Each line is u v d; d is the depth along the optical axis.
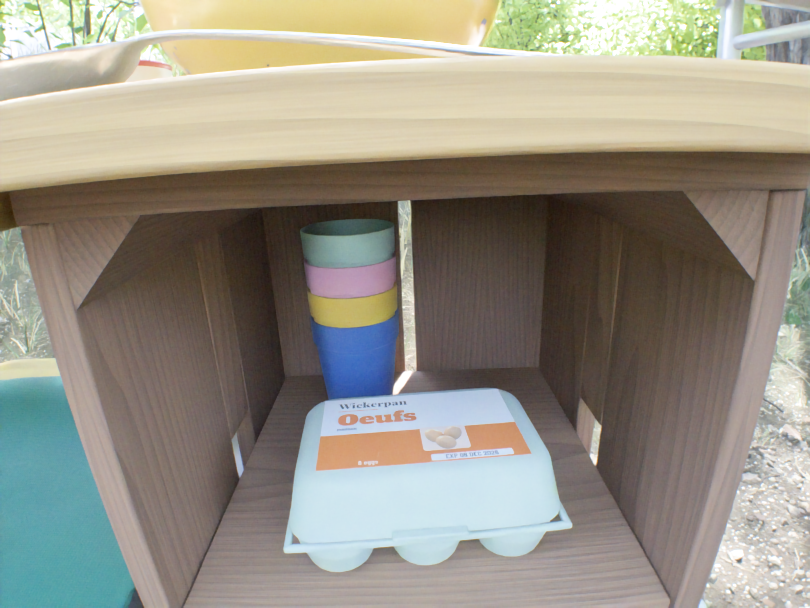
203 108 0.106
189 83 0.104
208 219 0.283
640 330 0.279
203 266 0.315
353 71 0.104
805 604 0.478
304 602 0.254
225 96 0.105
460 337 0.498
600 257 0.334
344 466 0.256
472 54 0.126
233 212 0.338
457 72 0.104
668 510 0.248
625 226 0.292
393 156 0.111
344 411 0.308
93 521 0.289
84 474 0.339
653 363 0.265
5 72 0.126
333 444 0.275
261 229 0.449
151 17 0.250
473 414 0.298
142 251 0.210
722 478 0.207
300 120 0.107
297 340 0.501
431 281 0.479
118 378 0.213
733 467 0.205
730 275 0.194
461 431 0.281
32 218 0.170
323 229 0.408
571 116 0.107
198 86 0.104
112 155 0.109
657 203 0.204
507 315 0.490
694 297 0.222
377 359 0.388
